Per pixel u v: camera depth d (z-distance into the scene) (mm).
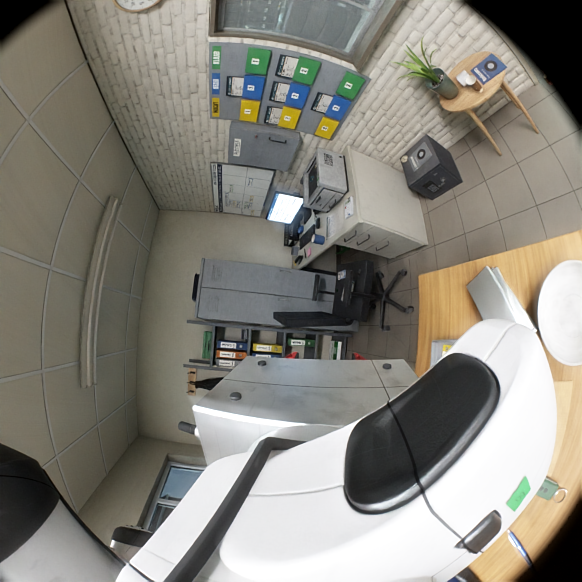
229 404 95
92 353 1327
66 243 951
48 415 783
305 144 1320
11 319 565
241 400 98
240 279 2077
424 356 442
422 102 593
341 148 1284
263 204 2267
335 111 913
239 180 1879
